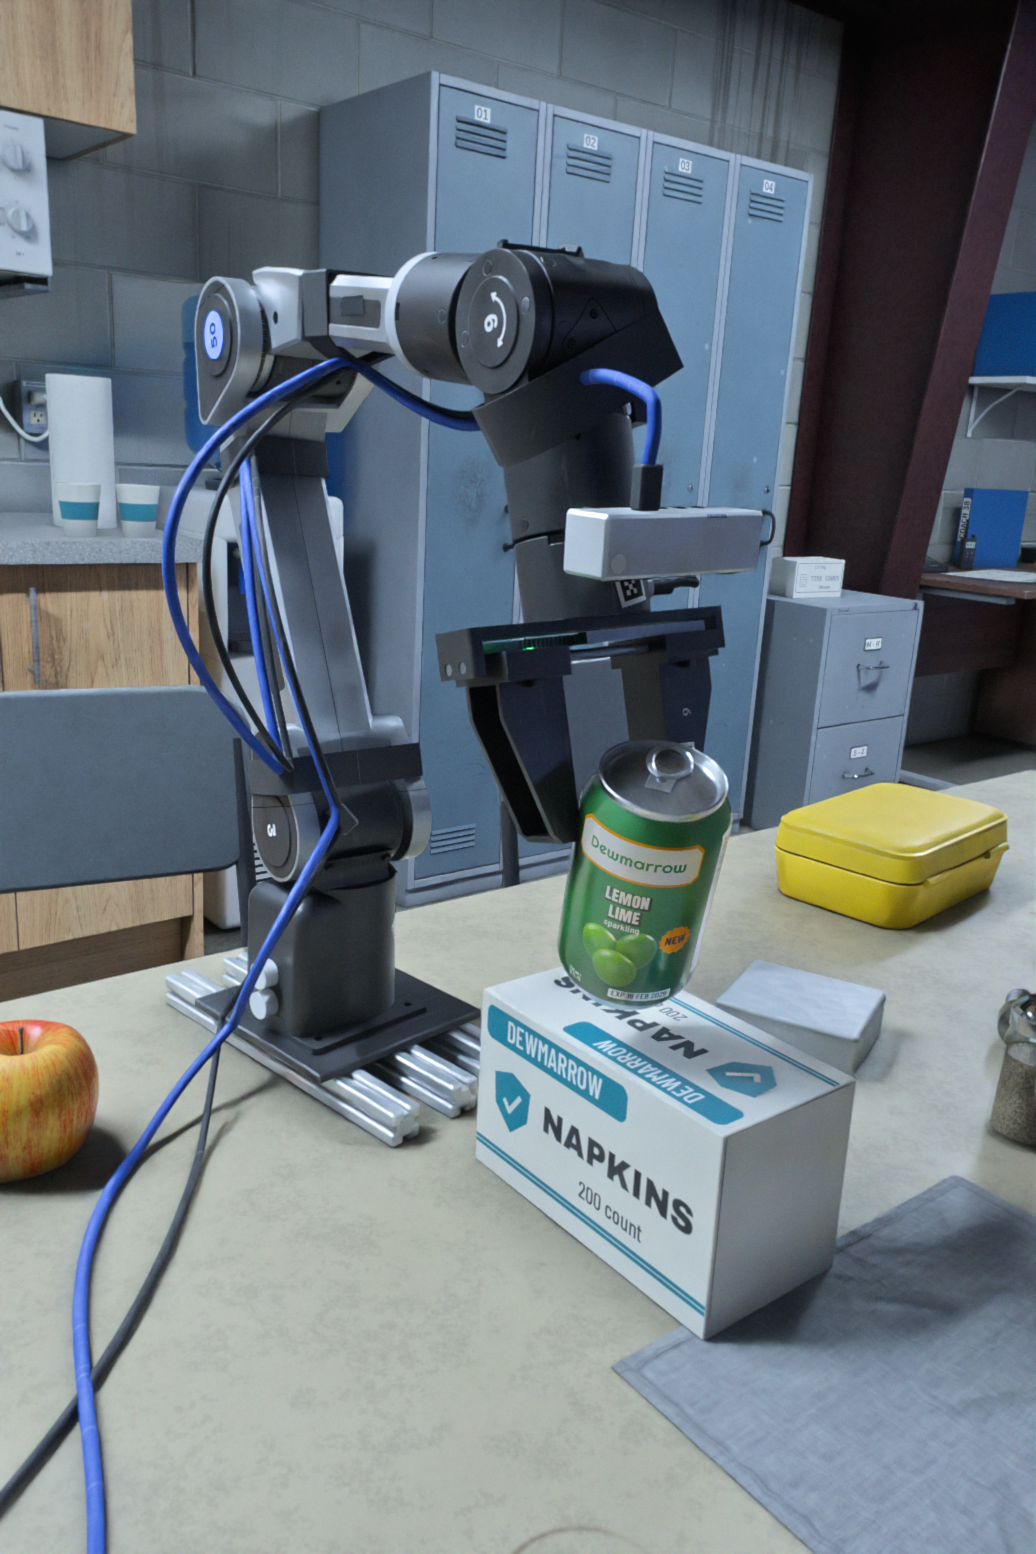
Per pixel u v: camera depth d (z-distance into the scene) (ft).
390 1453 1.553
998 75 11.686
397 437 9.102
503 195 8.810
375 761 2.384
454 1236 1.971
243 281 2.270
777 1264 1.836
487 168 8.678
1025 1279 1.948
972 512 15.274
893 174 12.644
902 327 12.762
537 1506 1.489
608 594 1.699
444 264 1.844
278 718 2.265
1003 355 14.912
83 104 7.296
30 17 7.030
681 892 1.679
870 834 3.372
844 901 3.413
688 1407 1.648
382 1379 1.670
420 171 8.477
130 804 4.123
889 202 12.715
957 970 3.115
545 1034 1.972
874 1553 1.452
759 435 11.036
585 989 1.816
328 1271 1.875
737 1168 1.715
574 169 9.130
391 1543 1.431
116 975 8.204
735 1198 1.729
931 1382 1.720
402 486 9.131
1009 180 11.907
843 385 13.401
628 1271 1.879
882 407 13.055
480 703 1.710
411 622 9.263
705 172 9.913
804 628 11.636
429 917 3.262
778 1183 1.788
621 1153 1.857
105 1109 2.280
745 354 10.682
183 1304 1.791
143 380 9.052
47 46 7.114
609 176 9.341
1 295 7.978
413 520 9.072
